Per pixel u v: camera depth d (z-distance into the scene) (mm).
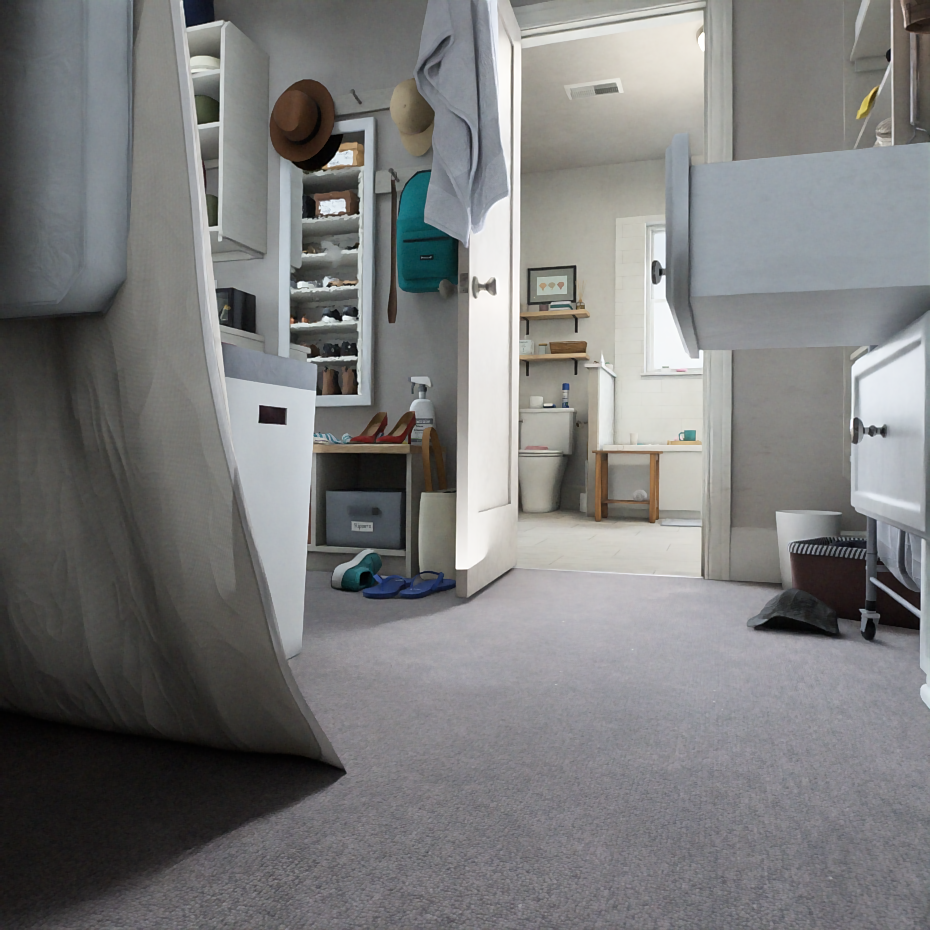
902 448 707
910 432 678
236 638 964
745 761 1071
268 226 3235
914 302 681
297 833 859
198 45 3115
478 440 2356
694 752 1104
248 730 1017
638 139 5573
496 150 2130
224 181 2953
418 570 2704
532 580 2615
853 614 1995
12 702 1179
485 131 2137
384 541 2691
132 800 934
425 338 3011
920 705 1313
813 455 2571
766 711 1283
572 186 6156
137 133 973
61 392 1086
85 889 740
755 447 2629
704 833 865
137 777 1001
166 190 978
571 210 6158
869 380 868
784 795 963
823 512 2521
